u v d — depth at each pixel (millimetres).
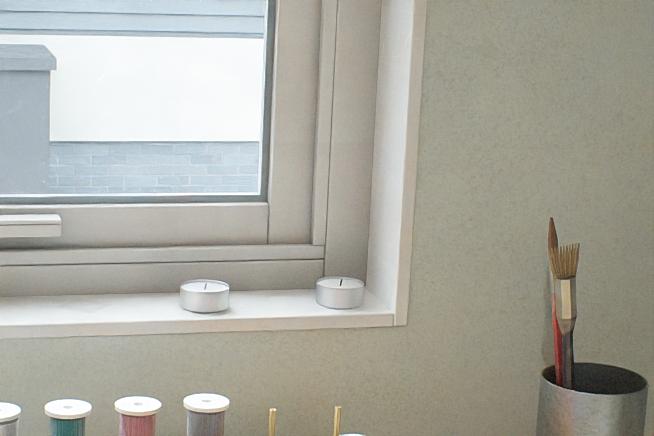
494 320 1276
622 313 1307
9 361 1173
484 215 1253
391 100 1247
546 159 1257
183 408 1219
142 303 1237
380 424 1268
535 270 1276
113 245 1265
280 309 1239
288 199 1296
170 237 1276
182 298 1225
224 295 1224
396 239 1240
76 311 1205
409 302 1252
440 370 1272
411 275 1247
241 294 1277
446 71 1218
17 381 1178
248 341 1222
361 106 1284
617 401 1141
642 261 1301
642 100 1269
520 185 1256
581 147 1263
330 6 1259
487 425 1295
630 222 1290
